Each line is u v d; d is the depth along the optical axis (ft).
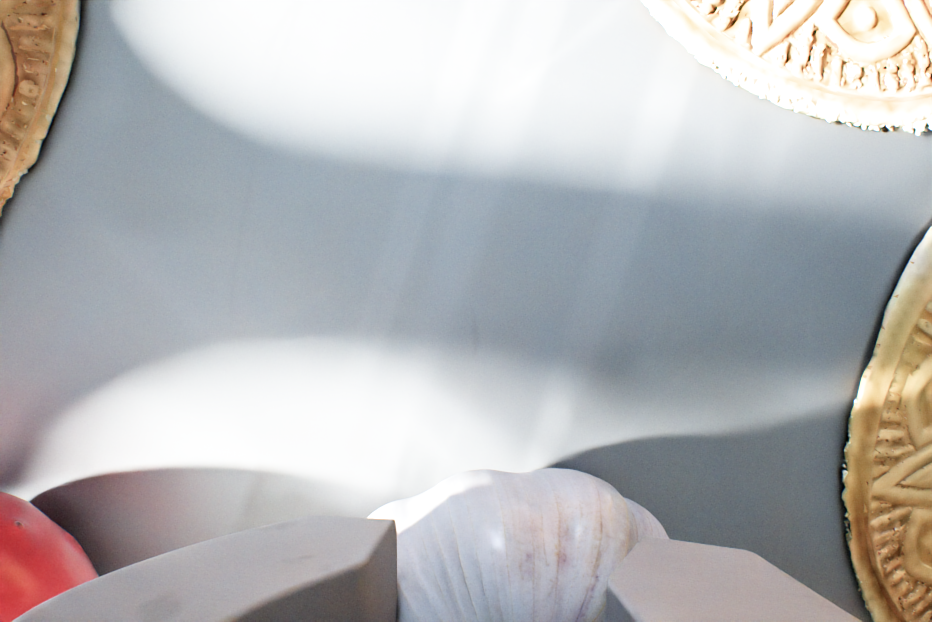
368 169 0.461
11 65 0.425
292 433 0.487
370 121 0.456
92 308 0.465
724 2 0.447
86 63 0.439
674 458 0.506
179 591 0.230
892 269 0.492
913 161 0.479
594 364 0.491
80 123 0.445
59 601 0.213
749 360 0.497
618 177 0.470
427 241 0.471
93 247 0.459
